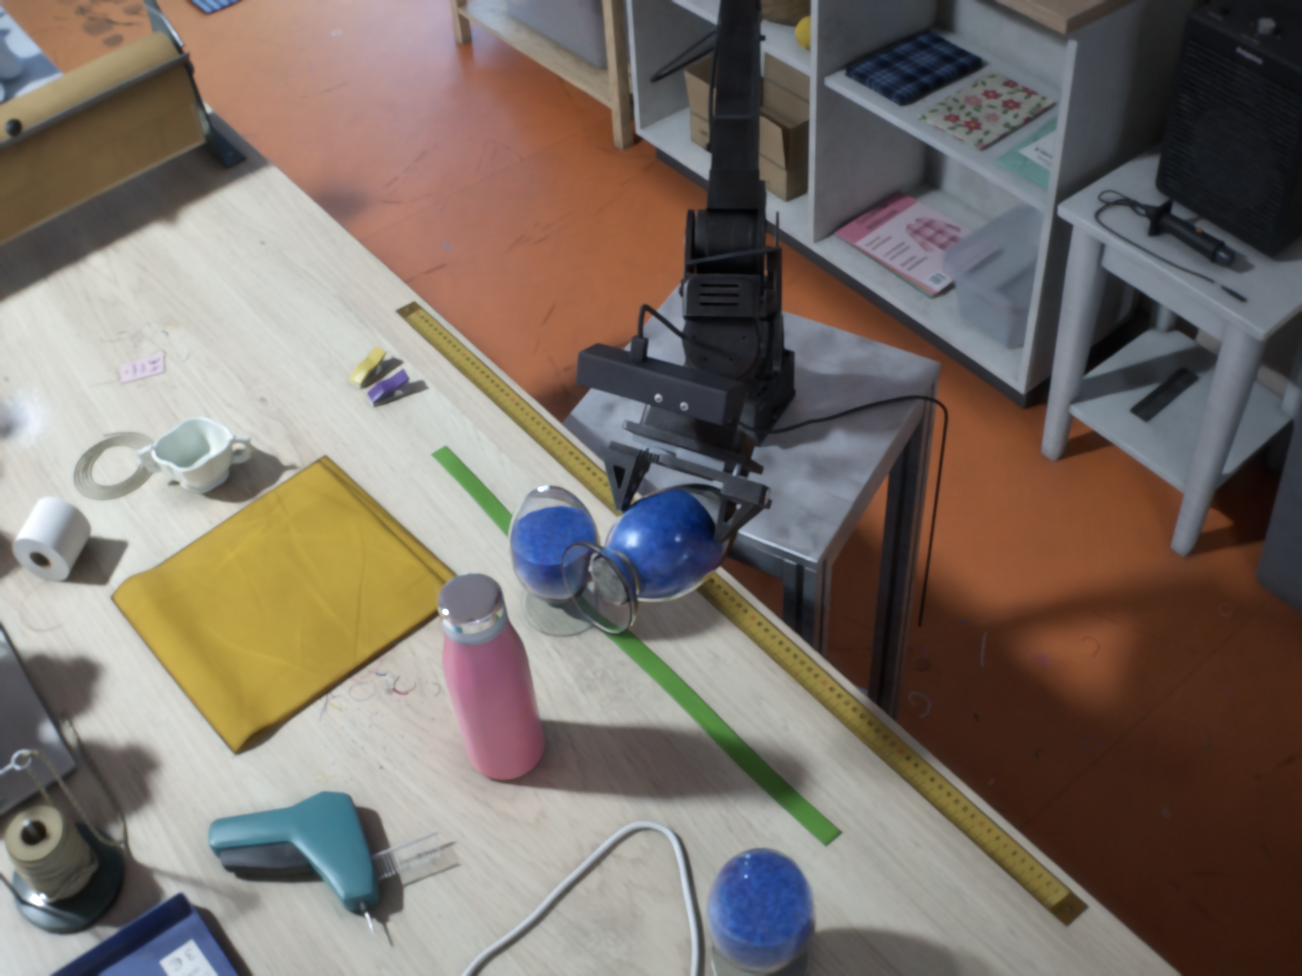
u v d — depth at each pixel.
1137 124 2.460
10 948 1.165
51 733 1.310
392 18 4.032
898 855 1.207
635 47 3.222
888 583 1.974
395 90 3.755
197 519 1.506
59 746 1.300
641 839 1.230
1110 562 2.562
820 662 1.348
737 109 1.248
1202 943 2.051
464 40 3.892
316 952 1.165
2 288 1.806
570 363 2.983
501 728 1.211
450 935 1.173
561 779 1.274
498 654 1.157
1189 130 2.213
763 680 1.337
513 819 1.248
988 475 2.720
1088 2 2.172
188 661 1.362
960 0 2.827
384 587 1.425
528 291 3.148
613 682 1.343
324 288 1.760
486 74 3.782
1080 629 2.465
